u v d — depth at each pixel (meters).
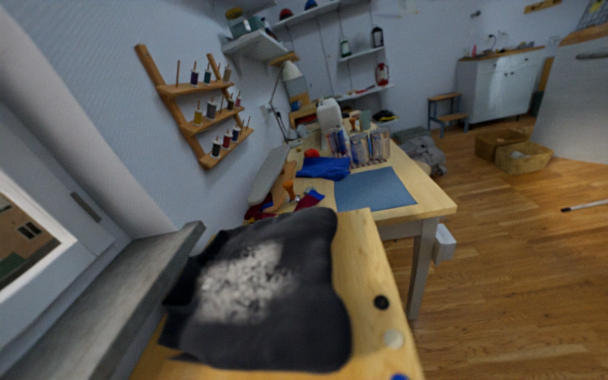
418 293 0.705
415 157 1.652
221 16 0.796
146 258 0.362
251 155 0.868
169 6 0.477
